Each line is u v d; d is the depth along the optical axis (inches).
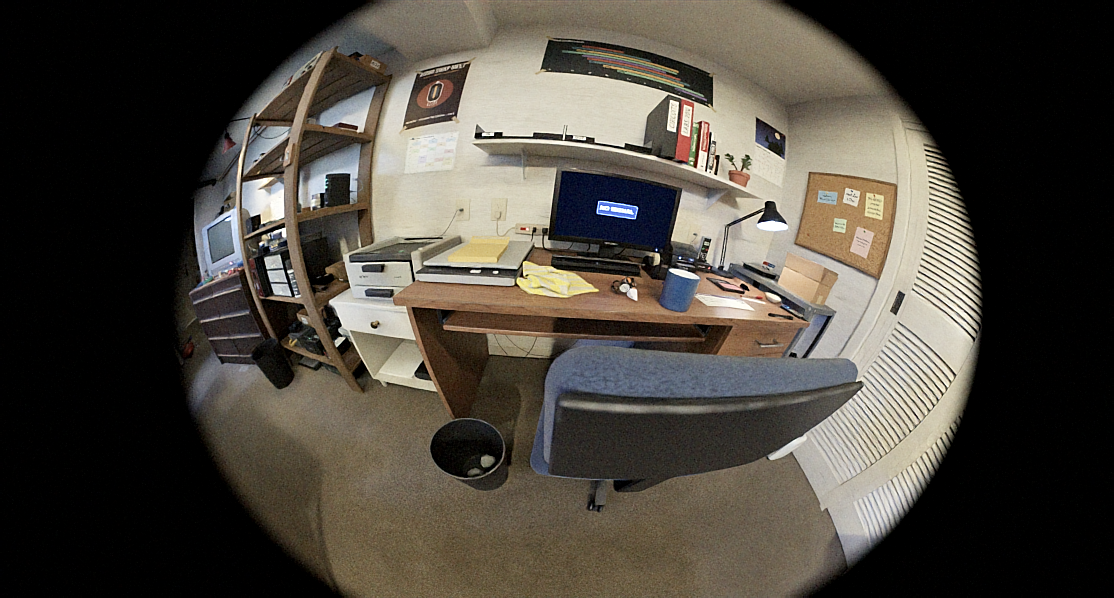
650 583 8.59
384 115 20.35
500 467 19.44
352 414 26.05
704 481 24.91
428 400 35.43
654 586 7.92
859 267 18.36
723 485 23.43
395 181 29.22
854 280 19.98
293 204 12.10
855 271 19.59
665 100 19.22
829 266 25.56
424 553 9.27
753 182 33.51
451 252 23.99
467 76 19.64
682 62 18.79
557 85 23.29
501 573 9.76
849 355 19.91
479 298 17.82
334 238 32.04
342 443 19.77
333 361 26.47
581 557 13.77
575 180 26.53
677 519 18.91
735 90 21.25
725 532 14.60
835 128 12.07
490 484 19.98
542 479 25.72
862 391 15.84
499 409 37.36
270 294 18.91
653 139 25.46
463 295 17.99
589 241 31.04
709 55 15.49
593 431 5.04
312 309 20.66
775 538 9.53
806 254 31.07
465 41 12.11
